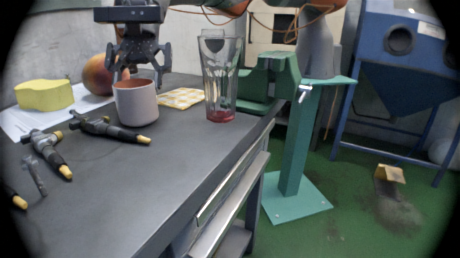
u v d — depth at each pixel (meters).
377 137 2.090
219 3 0.650
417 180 1.501
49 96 0.453
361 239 1.076
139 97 0.372
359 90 1.997
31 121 0.419
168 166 0.296
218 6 0.672
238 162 0.411
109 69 0.405
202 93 0.583
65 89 0.482
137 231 0.200
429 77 1.186
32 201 0.220
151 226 0.207
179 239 0.327
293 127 1.152
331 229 1.145
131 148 0.335
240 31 1.856
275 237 1.107
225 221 0.430
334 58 0.971
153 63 0.413
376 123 2.041
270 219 1.200
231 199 0.485
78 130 0.387
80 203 0.227
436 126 1.761
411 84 1.298
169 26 1.093
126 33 0.406
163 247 0.221
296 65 0.478
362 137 2.130
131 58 0.412
